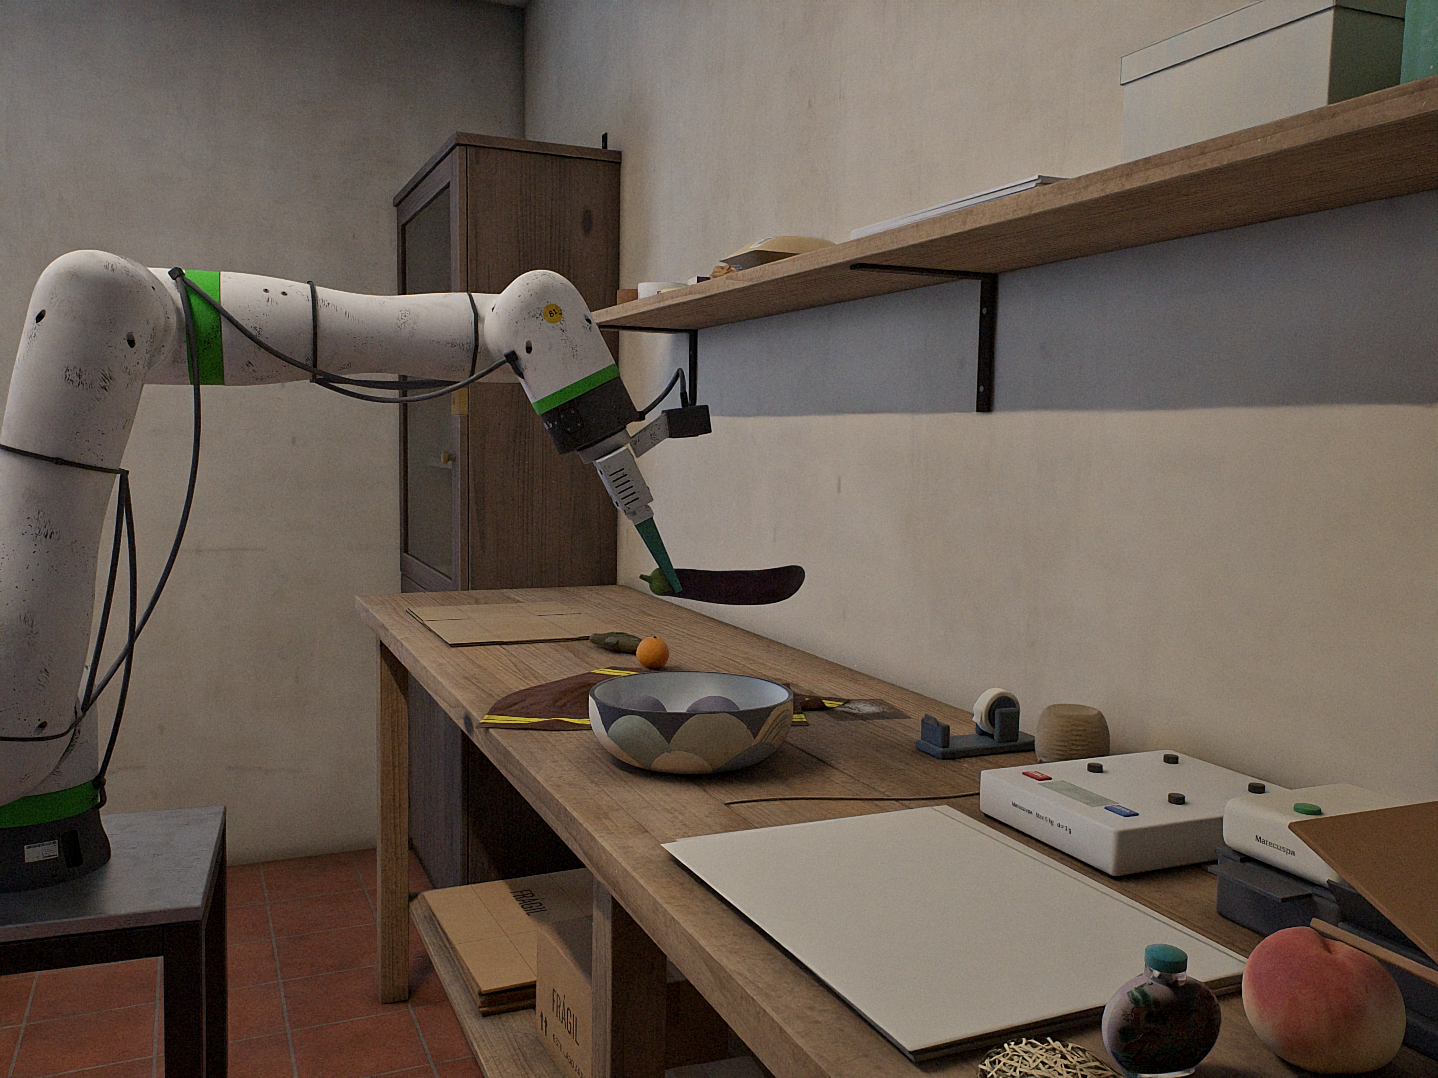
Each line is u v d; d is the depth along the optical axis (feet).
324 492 11.556
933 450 5.556
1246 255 3.914
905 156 5.726
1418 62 2.717
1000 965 2.687
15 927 3.840
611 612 8.068
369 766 11.951
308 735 11.692
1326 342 3.650
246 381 4.387
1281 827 2.909
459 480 9.129
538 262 9.221
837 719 5.138
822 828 3.590
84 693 4.121
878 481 6.003
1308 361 3.708
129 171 10.678
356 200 11.449
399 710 8.664
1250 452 3.912
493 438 9.197
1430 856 1.705
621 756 4.253
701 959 2.875
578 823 3.774
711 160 7.812
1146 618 4.346
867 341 6.074
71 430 3.591
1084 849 3.418
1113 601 4.498
